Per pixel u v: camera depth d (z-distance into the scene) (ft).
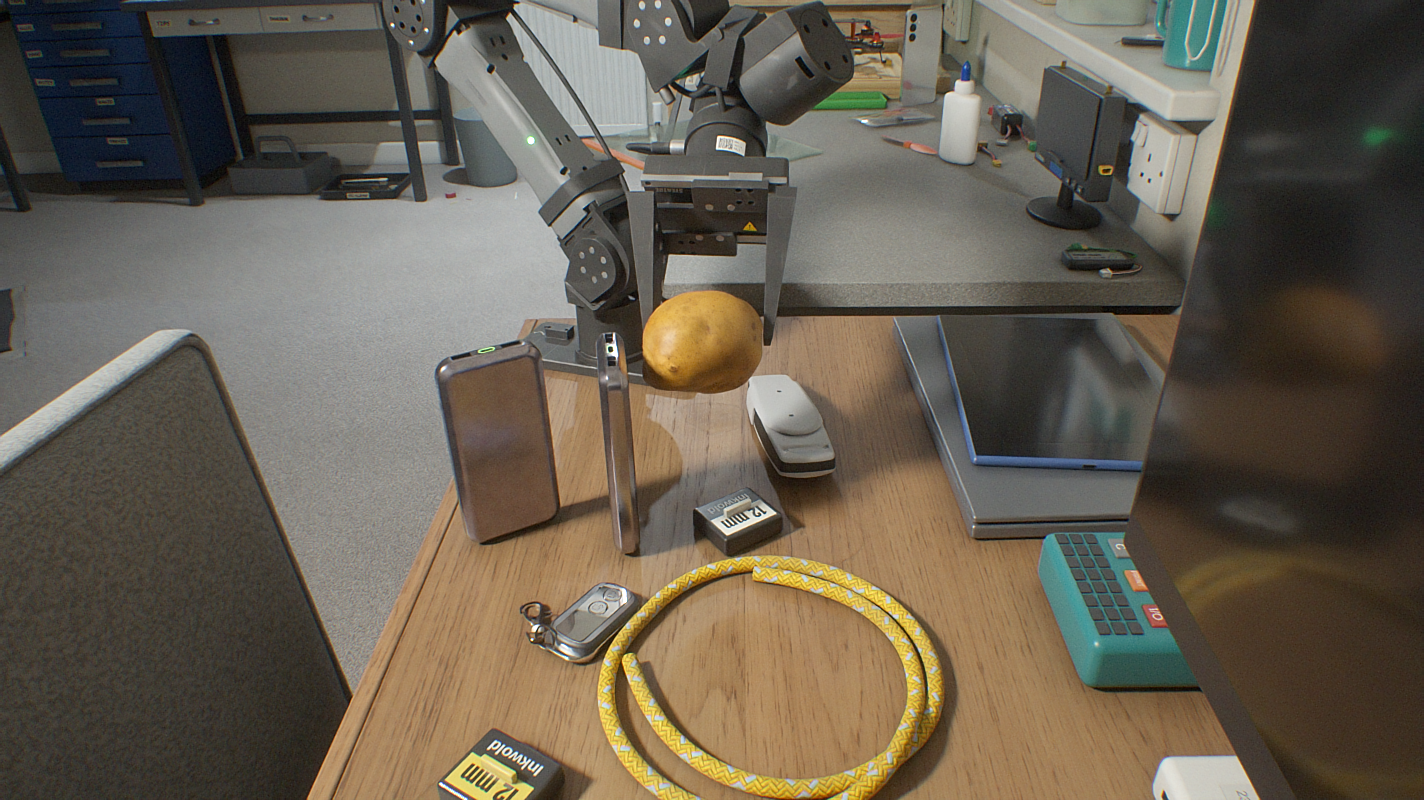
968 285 3.255
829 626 1.908
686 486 2.341
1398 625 0.816
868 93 5.629
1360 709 0.867
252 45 12.799
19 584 1.566
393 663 1.840
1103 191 3.475
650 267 2.108
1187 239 3.216
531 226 11.111
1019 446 2.288
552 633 1.838
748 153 2.168
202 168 12.646
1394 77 0.816
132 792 1.811
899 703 1.730
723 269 3.382
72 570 1.667
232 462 2.116
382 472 6.702
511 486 2.111
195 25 10.772
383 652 1.866
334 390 7.758
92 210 12.098
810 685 1.773
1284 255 0.996
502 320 8.867
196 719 1.982
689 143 2.224
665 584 2.028
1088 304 3.279
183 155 11.764
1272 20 1.010
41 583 1.606
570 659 1.814
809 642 1.871
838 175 4.337
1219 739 1.637
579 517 2.240
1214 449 1.153
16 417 7.474
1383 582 0.837
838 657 1.834
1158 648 1.673
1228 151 1.112
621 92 12.715
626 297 2.829
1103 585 1.798
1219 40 2.970
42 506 1.615
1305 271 0.958
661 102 13.071
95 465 1.729
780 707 1.729
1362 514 0.867
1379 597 0.842
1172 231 3.330
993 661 1.815
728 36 2.109
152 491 1.852
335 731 2.495
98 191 12.827
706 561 2.092
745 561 2.043
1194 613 1.204
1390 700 0.824
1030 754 1.623
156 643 1.889
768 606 1.963
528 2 2.438
